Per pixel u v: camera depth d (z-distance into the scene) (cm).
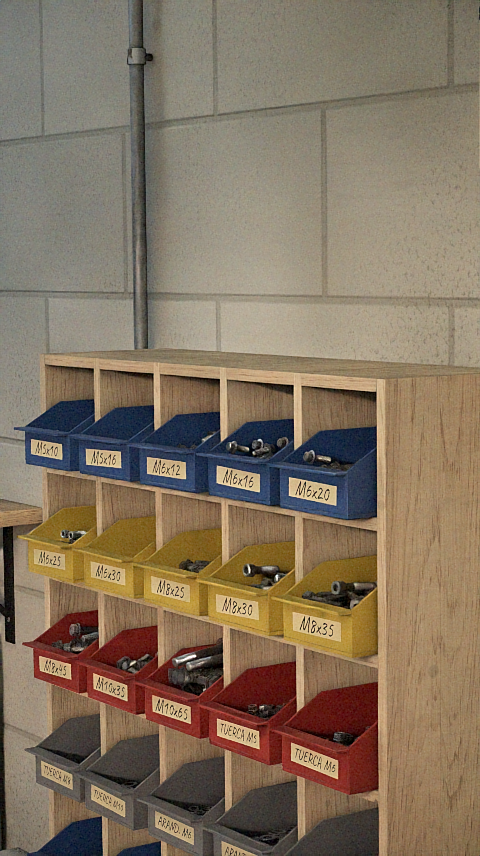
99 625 207.3
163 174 222.7
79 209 239.4
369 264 191.9
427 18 182.3
